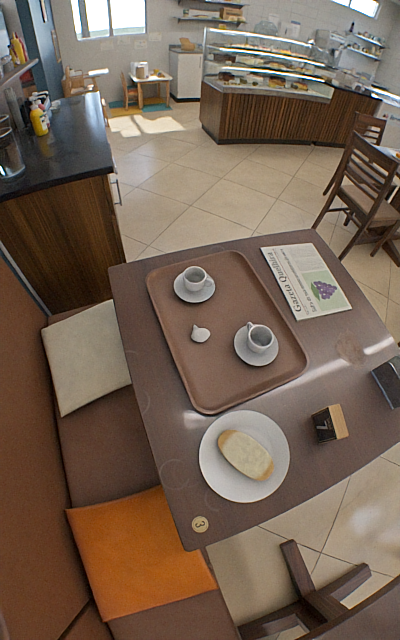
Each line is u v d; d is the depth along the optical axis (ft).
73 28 8.007
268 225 6.790
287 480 1.704
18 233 2.814
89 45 9.056
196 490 1.646
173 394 1.974
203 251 2.719
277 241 2.891
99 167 2.546
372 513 3.529
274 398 2.007
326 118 8.916
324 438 1.750
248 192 7.547
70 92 8.829
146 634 1.660
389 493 3.690
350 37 10.961
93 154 2.716
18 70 2.526
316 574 3.056
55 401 2.780
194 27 9.679
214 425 1.822
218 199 7.228
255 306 2.403
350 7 9.230
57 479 2.246
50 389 2.851
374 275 6.241
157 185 7.443
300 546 3.297
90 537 1.895
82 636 1.286
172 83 11.810
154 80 10.047
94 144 2.870
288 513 3.563
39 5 4.798
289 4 9.024
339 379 2.114
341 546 3.274
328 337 2.312
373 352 2.266
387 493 3.691
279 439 1.801
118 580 1.709
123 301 2.352
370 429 1.905
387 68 12.322
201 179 7.749
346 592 2.704
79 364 2.676
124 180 7.542
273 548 3.285
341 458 1.788
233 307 2.380
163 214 6.723
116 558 1.808
